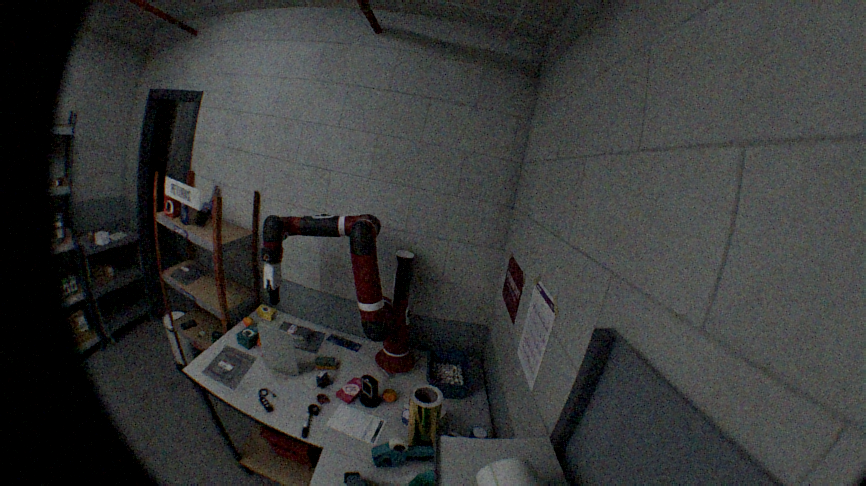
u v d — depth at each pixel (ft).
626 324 1.308
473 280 4.655
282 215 4.005
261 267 3.952
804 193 0.536
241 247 3.844
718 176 0.934
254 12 3.503
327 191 4.144
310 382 2.766
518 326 3.093
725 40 0.898
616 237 1.619
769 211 0.669
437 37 4.277
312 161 4.062
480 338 4.748
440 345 4.634
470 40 4.374
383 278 4.395
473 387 3.852
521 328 2.971
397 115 4.271
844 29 0.308
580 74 2.708
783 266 0.570
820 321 0.377
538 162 3.705
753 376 0.533
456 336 4.672
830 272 0.393
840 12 0.300
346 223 3.457
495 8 3.759
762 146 0.725
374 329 3.107
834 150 0.426
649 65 1.518
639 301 1.264
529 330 2.696
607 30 2.178
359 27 4.020
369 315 3.074
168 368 2.219
